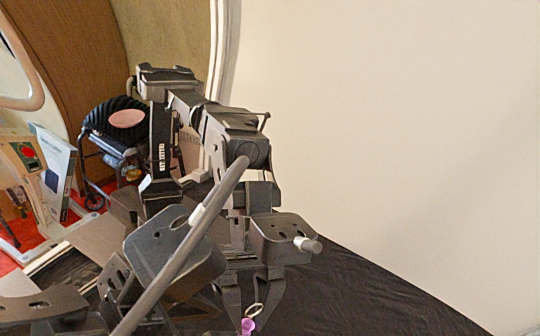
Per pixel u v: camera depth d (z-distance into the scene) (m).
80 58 1.522
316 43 0.638
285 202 1.005
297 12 0.628
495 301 0.810
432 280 0.898
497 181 0.623
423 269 0.892
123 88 1.757
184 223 0.169
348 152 0.791
